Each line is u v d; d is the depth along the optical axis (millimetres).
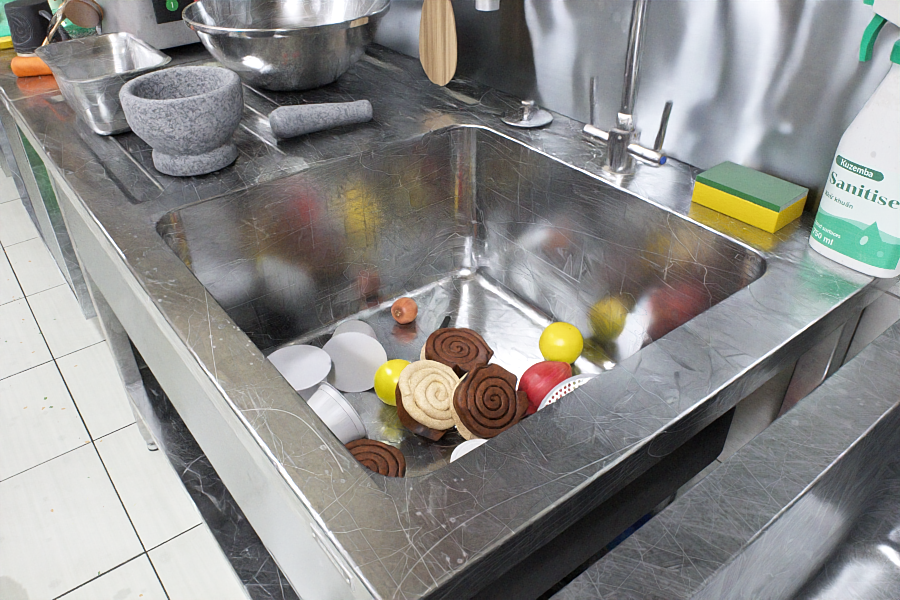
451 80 1266
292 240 1001
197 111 893
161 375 1013
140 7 1358
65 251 1797
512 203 1094
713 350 633
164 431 1444
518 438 548
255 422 565
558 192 1001
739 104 866
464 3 1206
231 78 949
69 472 1640
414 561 459
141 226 834
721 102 885
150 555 1454
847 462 558
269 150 1033
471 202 1163
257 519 804
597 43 1009
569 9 1027
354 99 1209
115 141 1068
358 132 1085
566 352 1009
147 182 950
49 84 1292
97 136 1091
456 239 1203
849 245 733
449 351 1010
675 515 498
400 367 953
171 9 1382
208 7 1280
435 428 900
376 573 452
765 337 647
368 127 1102
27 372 1938
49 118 1143
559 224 1024
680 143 958
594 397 585
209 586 1395
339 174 999
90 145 1062
